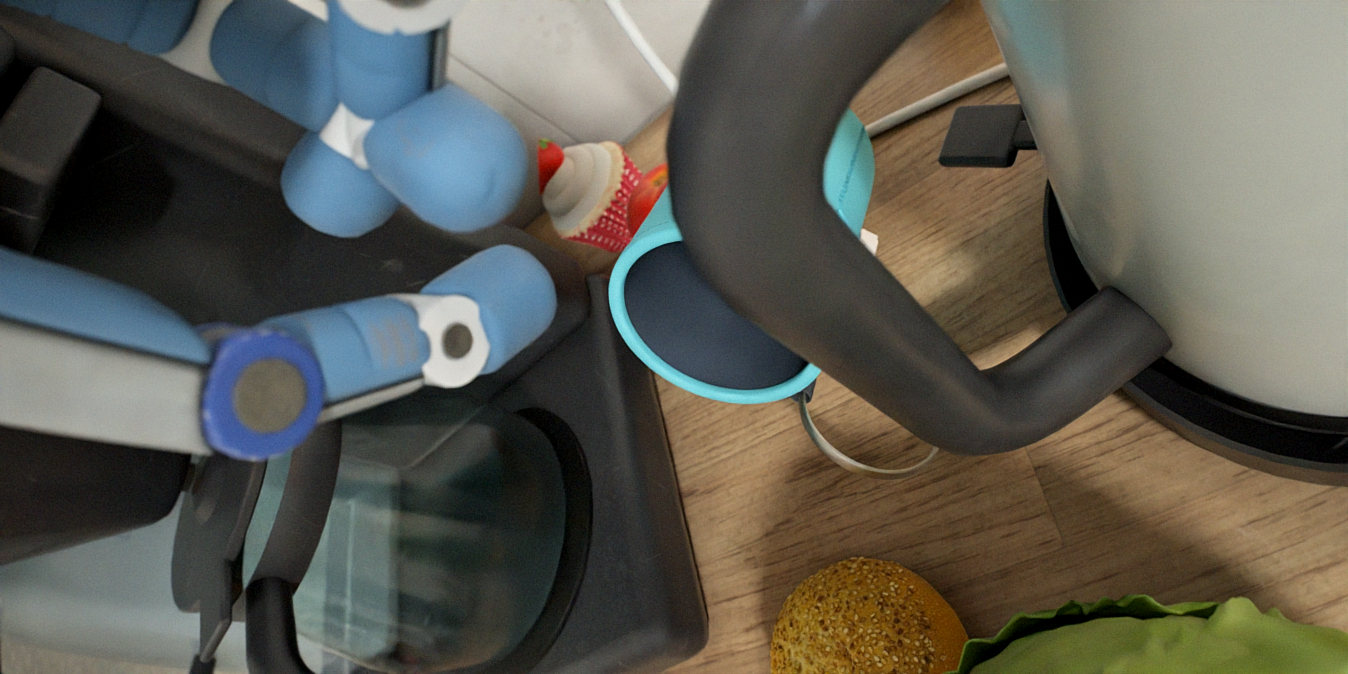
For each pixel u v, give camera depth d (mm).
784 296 108
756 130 88
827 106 89
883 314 121
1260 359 150
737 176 92
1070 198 163
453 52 427
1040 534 228
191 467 249
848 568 243
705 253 104
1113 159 126
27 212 182
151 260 266
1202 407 193
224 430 86
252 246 274
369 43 91
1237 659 105
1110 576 209
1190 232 126
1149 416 218
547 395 369
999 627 225
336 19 90
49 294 69
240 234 268
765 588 291
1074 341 177
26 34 192
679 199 100
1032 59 123
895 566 241
